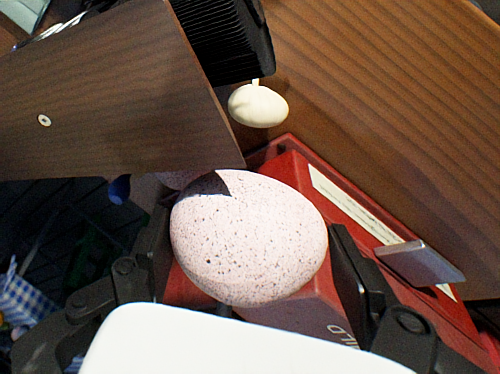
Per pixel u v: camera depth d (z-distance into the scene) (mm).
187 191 157
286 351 82
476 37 233
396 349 86
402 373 75
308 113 315
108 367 82
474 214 300
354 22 259
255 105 278
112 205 2131
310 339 85
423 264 264
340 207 301
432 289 295
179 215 149
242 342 85
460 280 257
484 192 286
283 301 234
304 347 83
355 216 305
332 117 307
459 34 236
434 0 231
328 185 316
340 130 311
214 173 159
